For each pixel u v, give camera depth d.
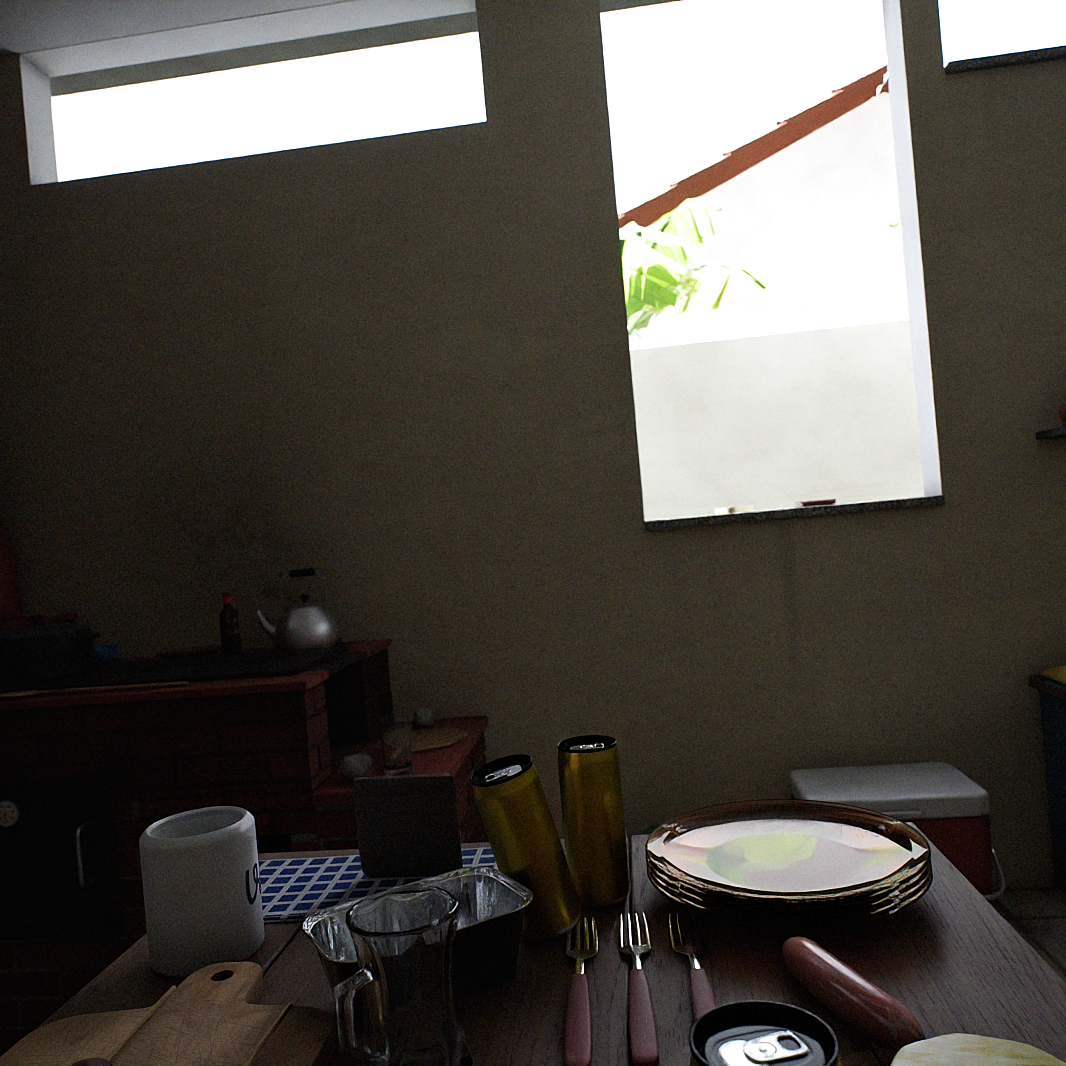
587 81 2.496
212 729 1.929
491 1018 0.585
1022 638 2.383
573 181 2.504
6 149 2.696
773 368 5.172
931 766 2.323
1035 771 2.384
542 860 0.675
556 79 2.505
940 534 2.404
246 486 2.624
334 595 2.597
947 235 2.392
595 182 2.497
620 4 3.080
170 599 2.655
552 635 2.526
